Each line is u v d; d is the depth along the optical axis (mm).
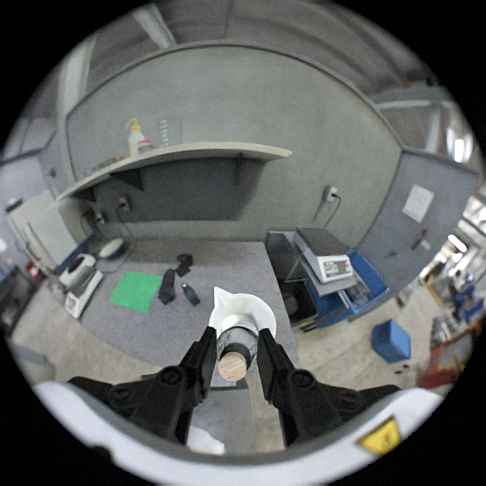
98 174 183
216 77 180
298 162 473
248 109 305
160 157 266
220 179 520
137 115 216
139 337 230
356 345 623
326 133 350
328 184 545
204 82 191
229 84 213
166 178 475
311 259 456
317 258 419
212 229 712
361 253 920
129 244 624
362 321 842
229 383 424
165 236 712
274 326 208
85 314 172
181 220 648
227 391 162
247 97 263
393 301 889
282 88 220
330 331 861
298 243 570
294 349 266
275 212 665
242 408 116
